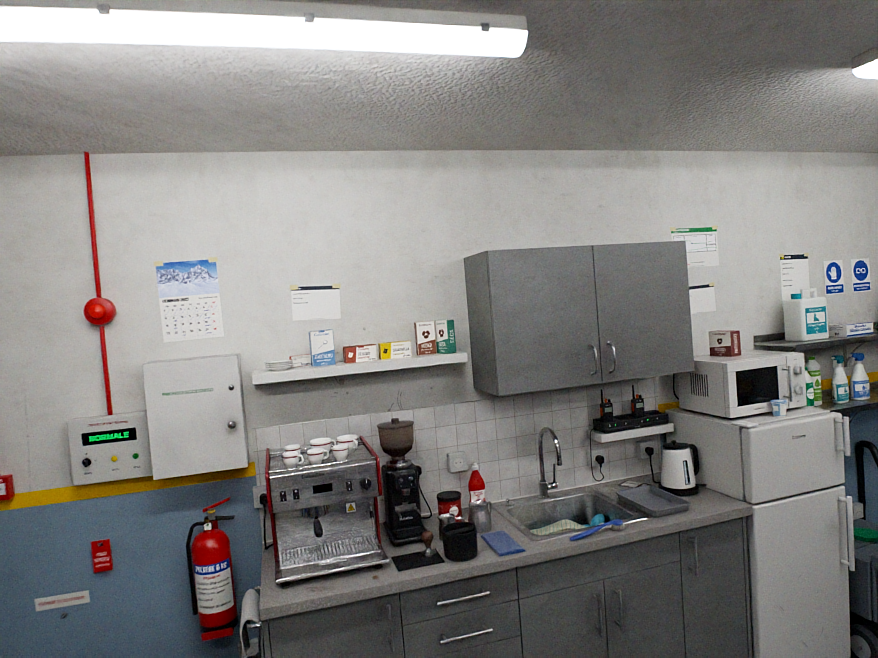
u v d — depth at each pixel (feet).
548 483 9.209
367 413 8.676
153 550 7.879
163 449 7.453
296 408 8.394
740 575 8.233
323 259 8.486
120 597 7.766
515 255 8.168
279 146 8.068
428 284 8.919
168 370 7.466
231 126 7.077
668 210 10.088
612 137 8.969
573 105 7.331
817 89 7.338
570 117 7.814
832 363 11.141
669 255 8.862
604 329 8.561
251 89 6.002
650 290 8.772
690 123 8.504
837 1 4.994
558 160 9.506
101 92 5.720
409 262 8.836
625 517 8.356
